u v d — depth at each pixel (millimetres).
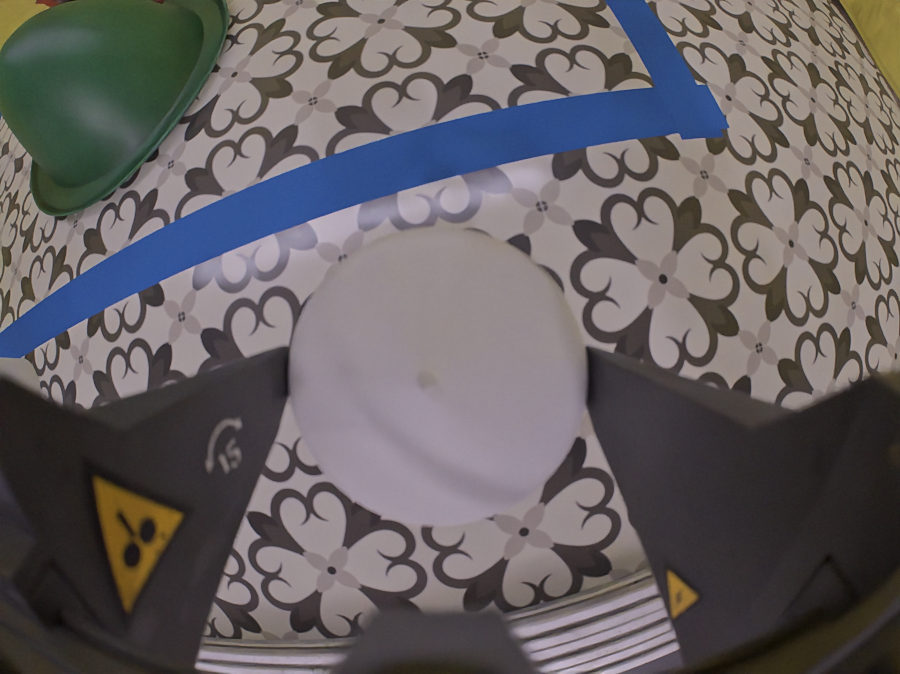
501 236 224
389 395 84
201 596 58
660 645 186
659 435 70
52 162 204
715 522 53
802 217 217
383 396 85
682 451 63
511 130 228
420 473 88
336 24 240
